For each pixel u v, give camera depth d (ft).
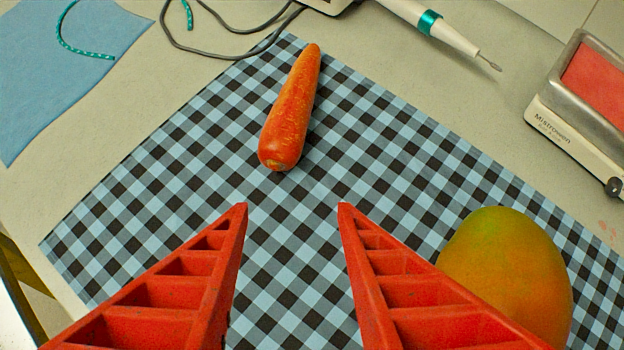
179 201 1.228
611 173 1.212
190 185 1.253
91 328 0.258
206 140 1.327
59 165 1.280
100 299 1.082
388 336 0.254
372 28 1.589
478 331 0.284
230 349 1.040
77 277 1.107
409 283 0.326
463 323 0.280
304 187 1.259
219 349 0.299
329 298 1.110
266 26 1.563
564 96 1.181
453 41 1.377
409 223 1.214
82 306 1.074
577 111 1.177
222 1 1.649
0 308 1.237
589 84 1.242
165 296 0.323
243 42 1.536
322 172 1.284
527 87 1.486
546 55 1.580
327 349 1.048
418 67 1.501
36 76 1.461
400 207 1.237
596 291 1.115
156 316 0.271
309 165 1.294
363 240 0.425
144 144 1.316
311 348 1.048
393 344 0.246
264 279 1.130
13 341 1.189
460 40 1.363
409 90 1.448
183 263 0.370
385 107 1.403
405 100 1.427
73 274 1.110
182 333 0.275
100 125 1.354
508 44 1.592
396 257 0.375
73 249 1.145
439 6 1.677
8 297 1.259
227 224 0.468
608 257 1.167
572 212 1.246
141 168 1.275
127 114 1.376
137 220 1.196
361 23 1.600
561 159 1.340
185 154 1.302
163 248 1.160
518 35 1.624
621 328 1.057
